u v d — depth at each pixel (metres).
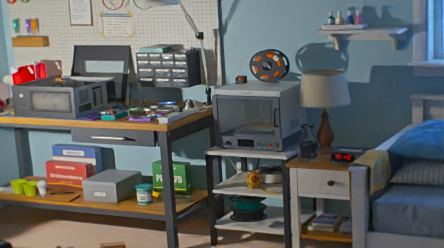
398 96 4.810
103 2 5.335
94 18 5.451
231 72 5.187
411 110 4.800
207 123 5.123
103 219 5.530
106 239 5.142
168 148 4.729
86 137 4.907
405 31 4.701
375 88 4.852
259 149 4.738
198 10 5.173
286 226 4.727
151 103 5.288
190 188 5.340
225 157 5.349
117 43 5.429
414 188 4.080
